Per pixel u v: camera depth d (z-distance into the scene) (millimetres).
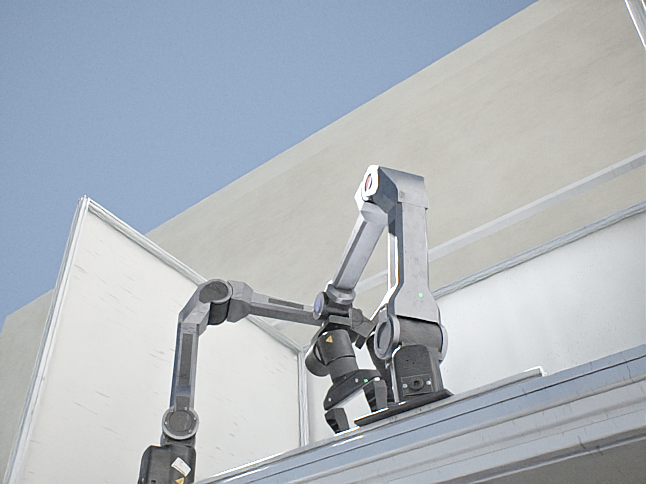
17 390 3806
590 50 2403
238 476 907
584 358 1697
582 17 2516
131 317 1764
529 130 2386
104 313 1687
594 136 2193
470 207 2372
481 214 2323
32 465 1341
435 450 734
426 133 2732
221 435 1845
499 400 704
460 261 2272
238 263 3089
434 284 2291
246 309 1306
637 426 614
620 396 637
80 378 1534
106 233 1821
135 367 1697
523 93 2502
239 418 1947
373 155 2876
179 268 1995
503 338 1879
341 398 1141
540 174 2251
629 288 1718
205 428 1810
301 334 2576
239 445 1895
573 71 2401
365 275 2525
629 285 1722
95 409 1534
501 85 2600
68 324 1572
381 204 1018
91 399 1536
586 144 2196
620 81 2244
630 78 2224
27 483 1316
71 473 1408
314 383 2256
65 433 1436
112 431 1550
